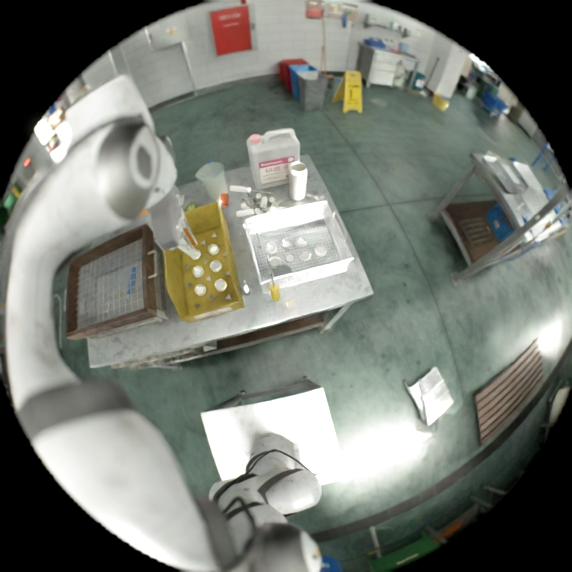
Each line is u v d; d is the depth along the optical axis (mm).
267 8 1445
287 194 955
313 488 363
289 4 1395
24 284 103
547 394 1262
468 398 1406
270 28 1878
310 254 842
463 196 2054
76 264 705
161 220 299
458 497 1073
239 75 2679
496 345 1530
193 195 968
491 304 1653
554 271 1769
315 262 851
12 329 80
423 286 1716
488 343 1541
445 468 1219
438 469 1225
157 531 53
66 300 628
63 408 64
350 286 824
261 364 1555
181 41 1603
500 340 1541
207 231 898
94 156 107
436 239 1857
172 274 736
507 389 1345
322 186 970
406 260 1788
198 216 803
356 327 1626
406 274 1749
